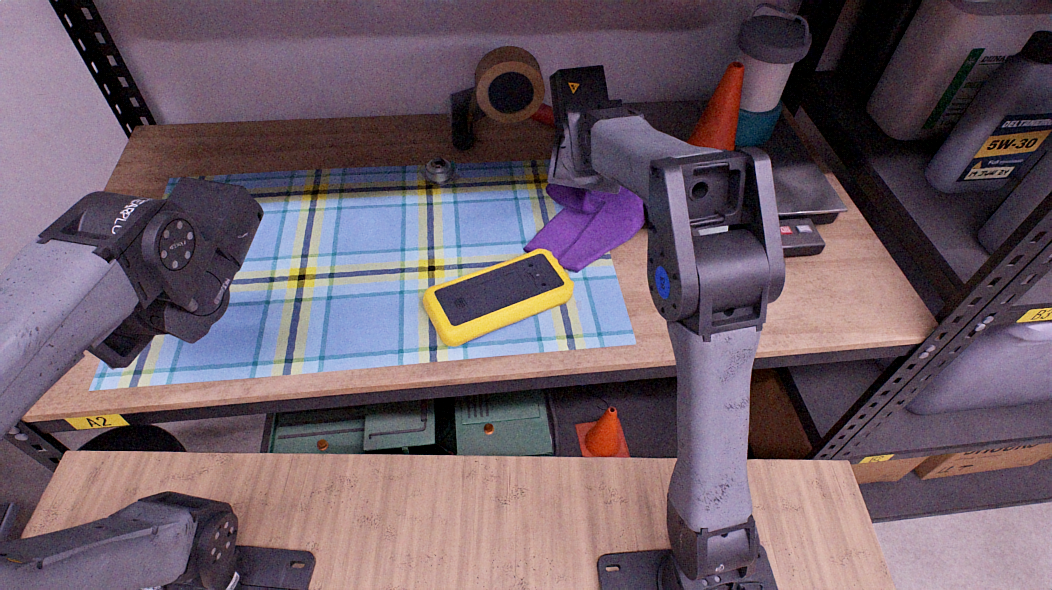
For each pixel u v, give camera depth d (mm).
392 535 660
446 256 873
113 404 703
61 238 377
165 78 1019
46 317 342
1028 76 767
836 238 928
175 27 957
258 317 791
